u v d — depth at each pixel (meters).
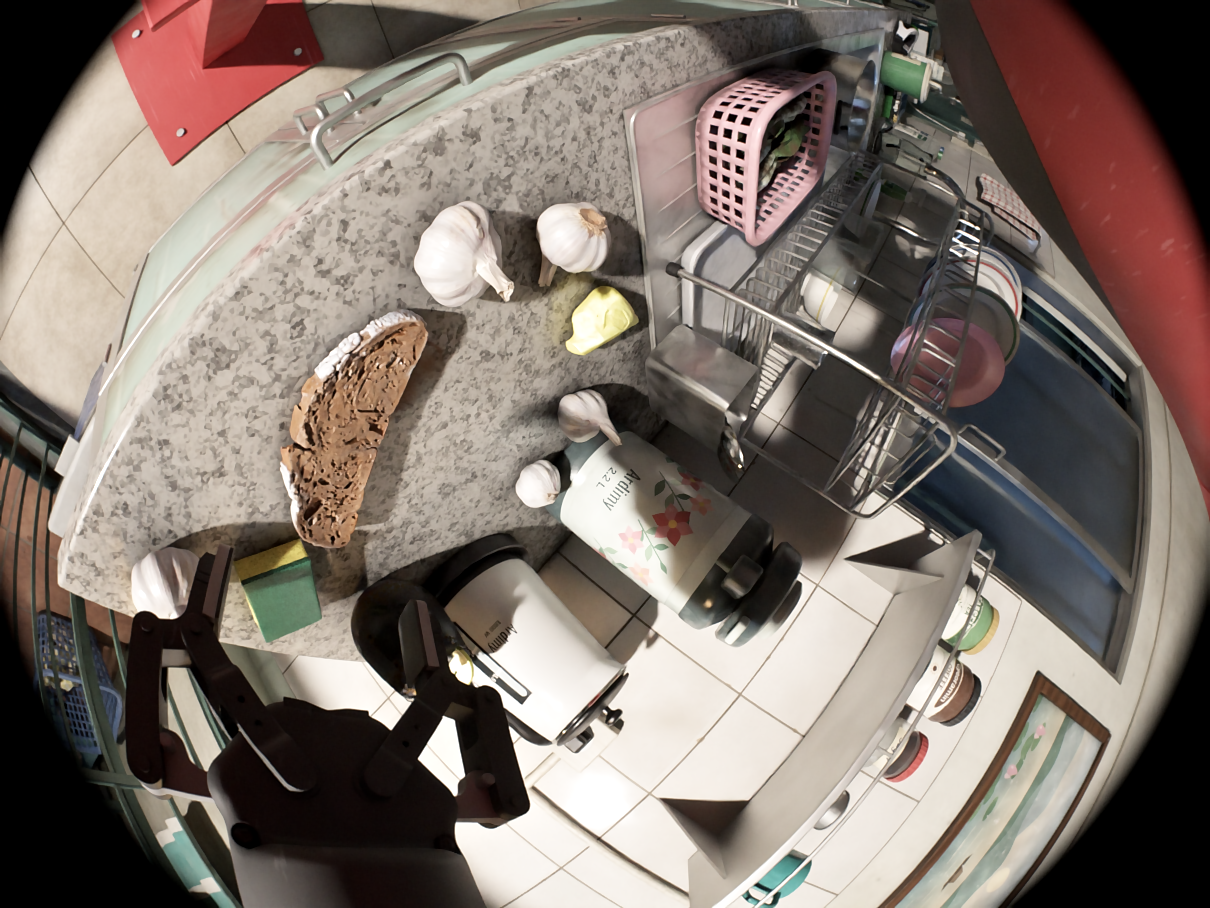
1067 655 0.377
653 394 0.550
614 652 0.576
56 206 0.201
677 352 0.495
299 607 0.254
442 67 0.392
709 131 0.339
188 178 0.467
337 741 0.092
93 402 0.340
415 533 0.368
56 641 0.293
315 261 0.181
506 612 0.414
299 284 0.180
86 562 0.105
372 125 0.277
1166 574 0.304
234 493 0.198
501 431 0.395
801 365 0.764
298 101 0.566
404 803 0.087
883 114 0.919
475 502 0.421
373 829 0.072
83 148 0.198
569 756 0.477
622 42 0.241
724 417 0.465
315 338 0.205
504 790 0.112
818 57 0.405
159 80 0.268
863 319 0.797
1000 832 0.241
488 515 0.454
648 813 0.443
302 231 0.166
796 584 0.430
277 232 0.164
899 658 0.386
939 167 1.101
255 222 0.227
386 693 0.573
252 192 0.306
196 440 0.164
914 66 0.641
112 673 0.553
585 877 0.390
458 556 0.435
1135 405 0.582
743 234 0.562
